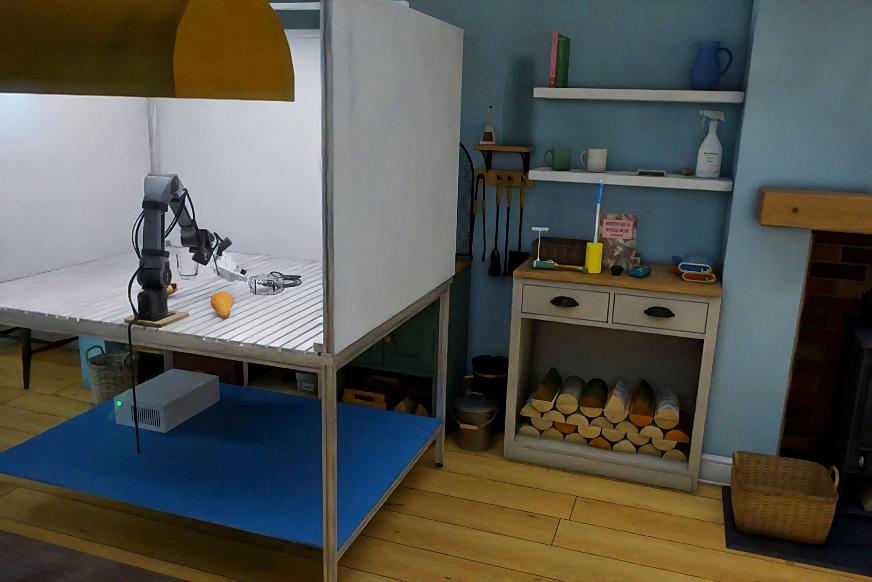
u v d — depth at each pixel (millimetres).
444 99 2587
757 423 2957
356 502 2397
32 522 2628
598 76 3142
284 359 2012
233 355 2071
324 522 2094
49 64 256
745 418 2968
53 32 256
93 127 2924
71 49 252
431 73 2430
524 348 3334
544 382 3199
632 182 2958
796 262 2775
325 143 1819
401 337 3288
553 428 3219
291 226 3135
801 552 2574
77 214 2893
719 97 2783
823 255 3143
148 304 2139
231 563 2429
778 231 2771
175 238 3343
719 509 2859
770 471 2872
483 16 3243
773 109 2684
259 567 2412
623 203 3227
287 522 2269
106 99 2973
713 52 2837
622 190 3216
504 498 2891
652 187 3172
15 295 2432
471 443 3269
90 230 2966
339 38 1778
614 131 3171
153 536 2566
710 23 2956
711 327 2810
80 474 2521
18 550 417
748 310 2870
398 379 3633
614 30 3080
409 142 2304
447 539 2602
